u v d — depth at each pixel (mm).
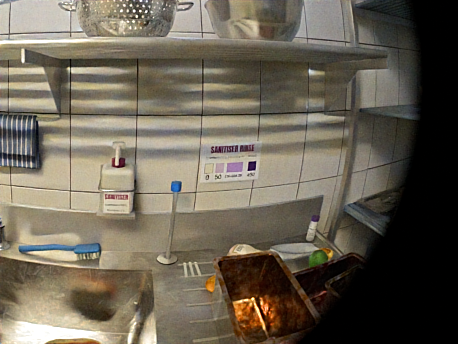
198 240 861
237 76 865
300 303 337
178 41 567
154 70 907
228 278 558
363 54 491
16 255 863
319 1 808
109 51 709
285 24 571
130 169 831
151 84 908
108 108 928
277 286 453
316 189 808
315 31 814
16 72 972
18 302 838
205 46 560
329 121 804
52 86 842
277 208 817
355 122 738
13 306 840
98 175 933
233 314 364
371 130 762
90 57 898
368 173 758
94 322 796
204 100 883
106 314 791
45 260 844
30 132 895
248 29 610
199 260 792
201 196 882
